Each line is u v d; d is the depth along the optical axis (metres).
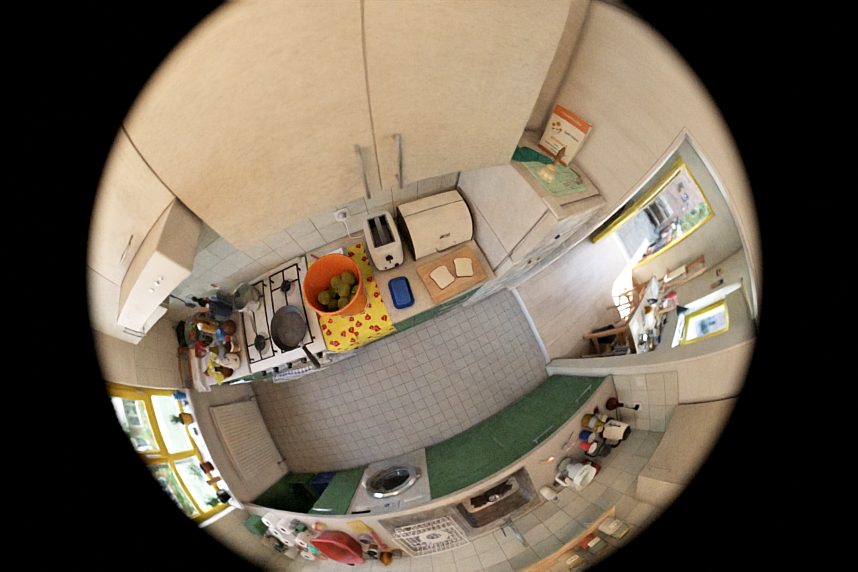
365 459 1.256
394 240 0.890
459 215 1.006
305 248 1.012
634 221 2.883
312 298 0.728
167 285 0.168
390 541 0.357
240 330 0.828
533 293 1.997
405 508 0.531
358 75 0.211
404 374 1.632
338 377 1.568
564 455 0.635
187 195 0.177
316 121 0.261
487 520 0.474
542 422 0.933
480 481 0.629
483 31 0.160
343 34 0.121
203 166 0.169
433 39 0.175
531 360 1.716
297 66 0.141
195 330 0.685
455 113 0.368
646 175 0.388
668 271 1.385
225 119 0.136
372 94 0.261
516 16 0.108
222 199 0.261
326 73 0.181
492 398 1.568
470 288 1.026
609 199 0.651
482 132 0.450
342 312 0.686
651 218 3.162
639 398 0.552
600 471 0.429
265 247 0.821
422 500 0.615
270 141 0.240
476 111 0.375
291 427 1.284
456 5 0.099
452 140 0.450
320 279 0.810
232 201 0.286
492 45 0.194
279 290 0.957
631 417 0.579
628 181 0.499
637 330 1.095
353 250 1.070
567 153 0.637
